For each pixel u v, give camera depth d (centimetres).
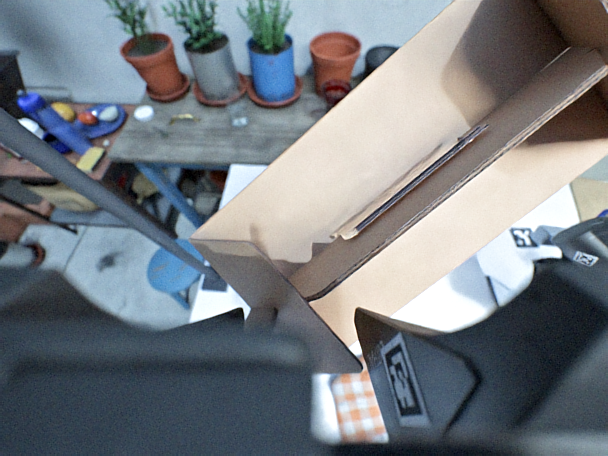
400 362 8.1
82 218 135.7
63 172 19.4
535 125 10.2
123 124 106.8
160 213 135.7
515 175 16.6
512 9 15.1
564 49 15.2
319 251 17.5
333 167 16.8
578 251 29.2
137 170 151.2
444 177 12.2
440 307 51.1
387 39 85.3
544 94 11.8
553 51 15.3
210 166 85.5
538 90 12.9
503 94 15.7
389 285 17.9
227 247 13.1
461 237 17.2
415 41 15.6
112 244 147.2
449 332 5.7
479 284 53.1
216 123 84.9
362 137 16.5
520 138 10.3
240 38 88.6
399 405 8.2
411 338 7.3
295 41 88.1
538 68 15.4
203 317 51.6
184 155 78.2
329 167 16.8
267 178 17.1
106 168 95.0
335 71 77.6
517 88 15.6
